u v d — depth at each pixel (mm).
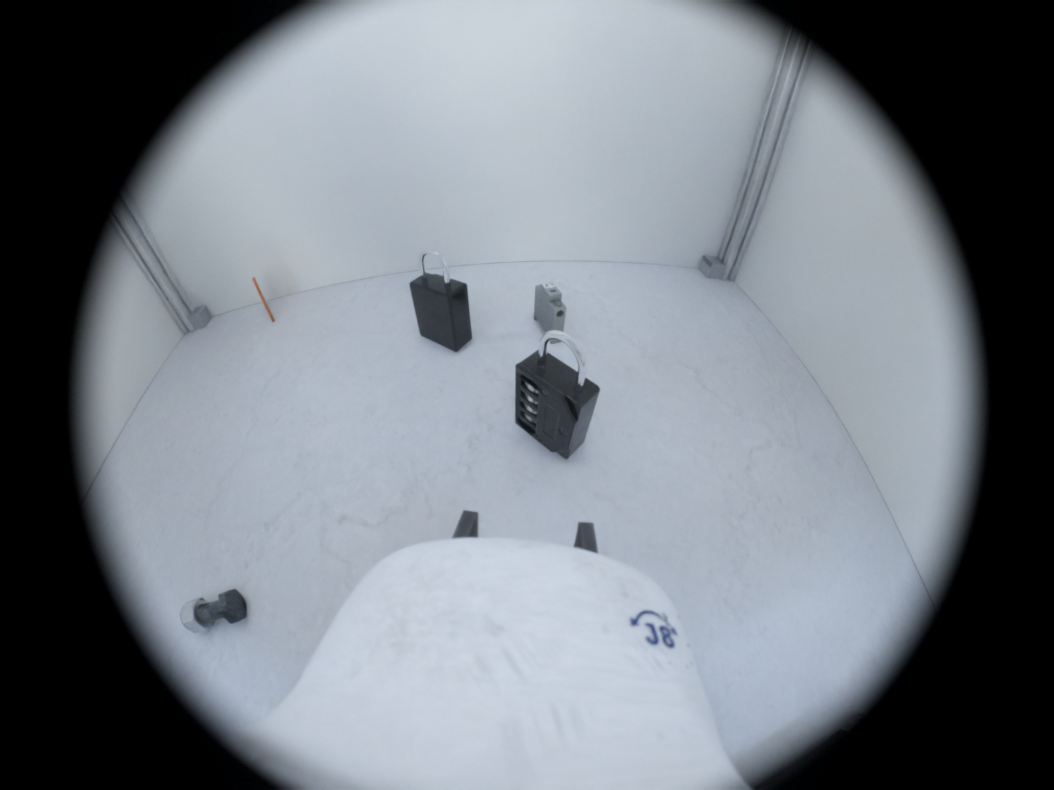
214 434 231
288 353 303
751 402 280
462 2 156
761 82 213
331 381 278
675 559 191
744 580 177
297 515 196
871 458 224
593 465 236
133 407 237
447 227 364
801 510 207
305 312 350
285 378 279
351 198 304
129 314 226
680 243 414
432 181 313
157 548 151
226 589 149
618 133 287
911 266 155
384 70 197
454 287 262
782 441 251
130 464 192
